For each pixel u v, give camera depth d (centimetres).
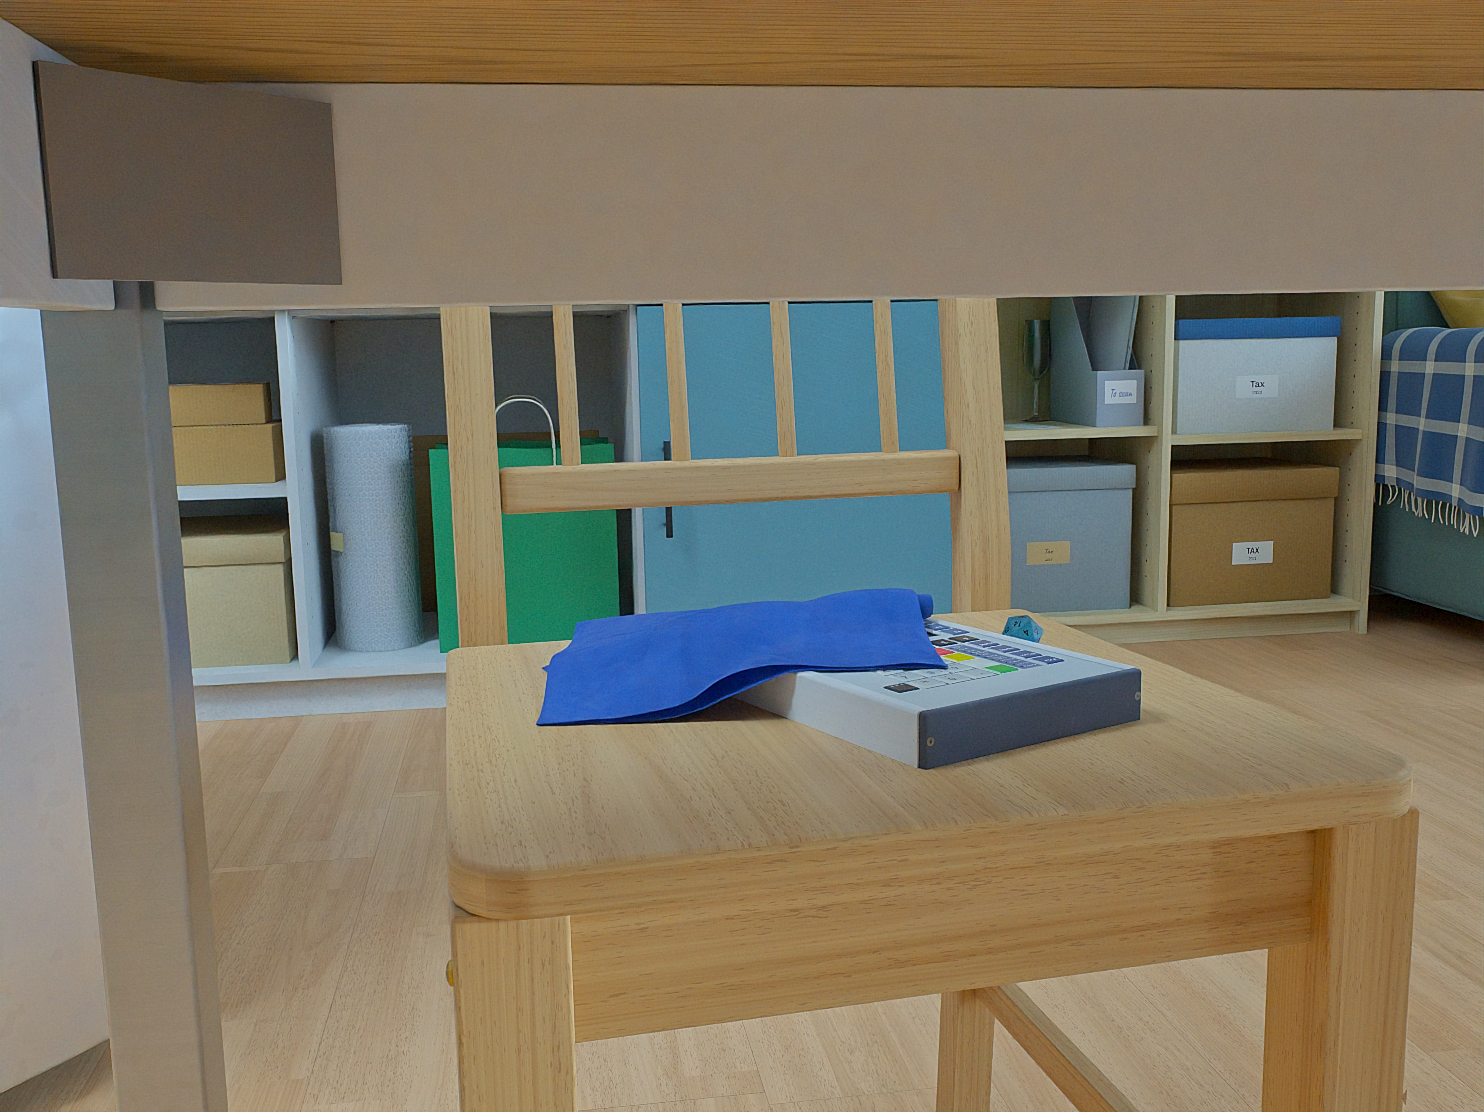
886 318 90.5
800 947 53.2
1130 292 48.5
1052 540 278.0
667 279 46.0
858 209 46.6
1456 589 268.1
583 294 45.7
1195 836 53.8
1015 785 55.4
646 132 45.2
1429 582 276.1
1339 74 45.9
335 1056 124.1
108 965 46.0
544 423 290.9
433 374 286.1
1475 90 49.3
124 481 43.8
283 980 139.2
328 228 43.7
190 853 46.5
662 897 48.9
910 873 51.2
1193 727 63.0
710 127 45.5
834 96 45.9
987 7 35.4
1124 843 53.1
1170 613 278.9
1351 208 49.2
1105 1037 124.6
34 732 112.2
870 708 60.2
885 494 90.2
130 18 34.7
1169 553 281.7
